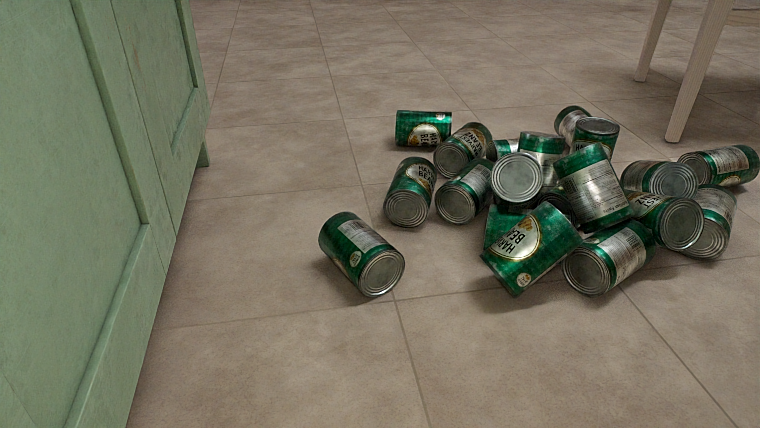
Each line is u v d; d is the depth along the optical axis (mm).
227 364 579
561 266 686
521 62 1517
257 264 728
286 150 1031
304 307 655
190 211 844
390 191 779
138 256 466
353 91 1314
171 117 669
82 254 370
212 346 601
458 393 546
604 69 1462
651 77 1403
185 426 514
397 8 2140
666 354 590
